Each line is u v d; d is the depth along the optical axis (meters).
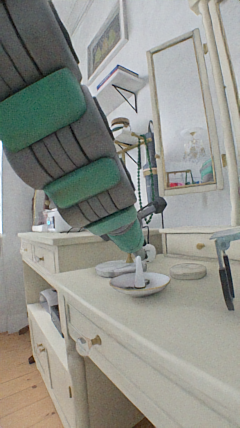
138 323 0.209
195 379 0.128
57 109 0.138
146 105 0.865
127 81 0.830
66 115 0.143
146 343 0.173
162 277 0.336
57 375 0.666
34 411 0.773
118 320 0.219
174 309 0.238
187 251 0.537
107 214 0.238
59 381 0.650
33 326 0.993
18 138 0.144
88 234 0.632
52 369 0.722
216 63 0.503
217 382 0.116
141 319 0.218
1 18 0.103
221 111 0.502
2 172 1.547
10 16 0.106
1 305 1.503
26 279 1.083
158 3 0.776
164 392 0.178
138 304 0.263
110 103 1.000
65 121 0.145
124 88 0.880
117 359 0.247
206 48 0.529
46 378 0.804
